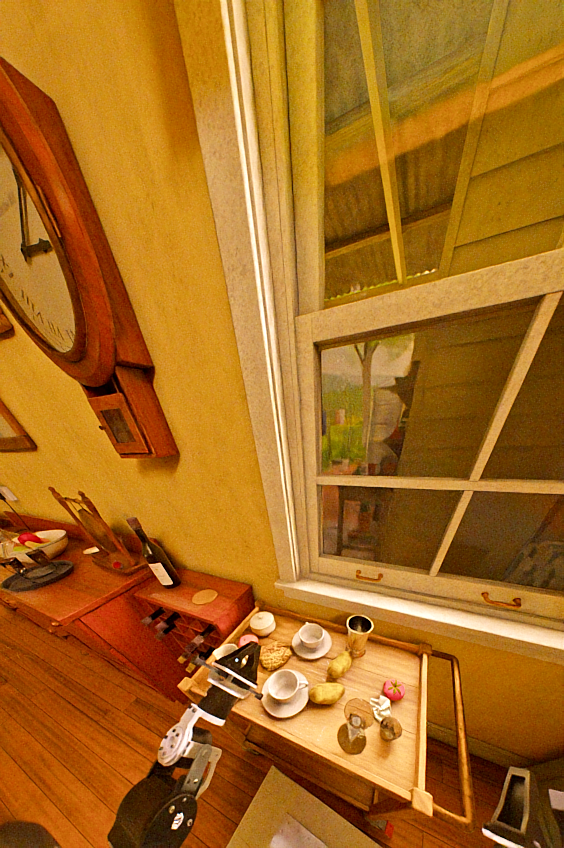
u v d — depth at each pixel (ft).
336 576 2.539
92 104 1.037
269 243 1.151
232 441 1.838
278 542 2.303
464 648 2.287
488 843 2.870
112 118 1.040
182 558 3.379
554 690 2.174
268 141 0.970
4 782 3.662
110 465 2.650
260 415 1.577
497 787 3.292
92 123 1.073
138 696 4.737
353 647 2.229
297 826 2.010
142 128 1.025
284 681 2.031
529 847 0.596
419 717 1.742
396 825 3.040
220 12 0.778
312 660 2.282
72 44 0.958
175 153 1.033
